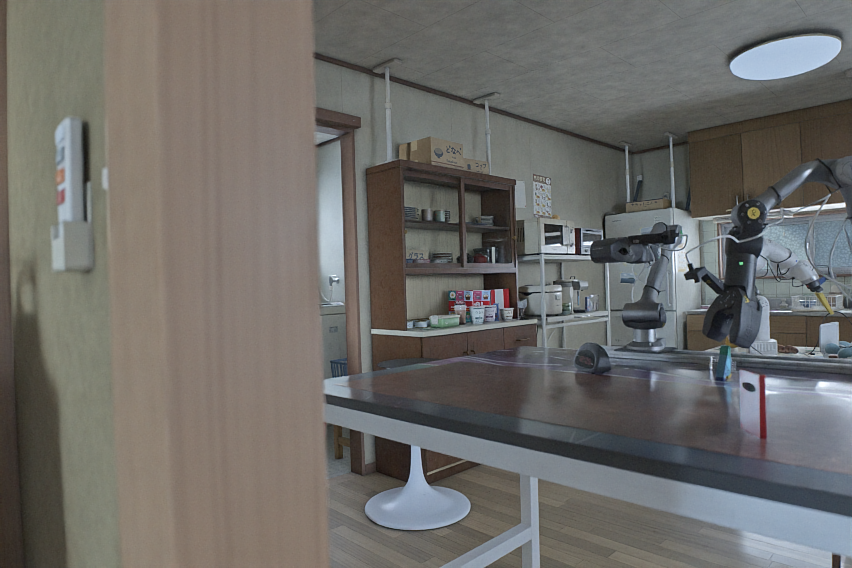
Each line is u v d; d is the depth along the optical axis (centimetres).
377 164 327.8
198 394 31.5
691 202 494.2
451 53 311.7
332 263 491.0
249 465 33.5
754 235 128.1
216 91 32.6
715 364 139.9
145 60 31.4
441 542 235.4
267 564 34.1
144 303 32.2
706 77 358.5
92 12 54.0
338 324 457.0
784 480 62.3
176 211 30.8
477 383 131.2
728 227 514.1
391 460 318.6
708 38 298.8
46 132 71.6
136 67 32.6
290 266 35.8
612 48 310.2
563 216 477.5
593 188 514.3
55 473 72.8
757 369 136.4
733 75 355.6
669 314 478.6
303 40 36.8
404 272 307.9
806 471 64.8
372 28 277.9
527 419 95.6
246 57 33.9
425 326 324.4
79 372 60.6
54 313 69.9
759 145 453.0
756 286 489.7
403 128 351.2
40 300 77.0
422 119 363.0
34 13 77.7
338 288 485.3
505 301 378.6
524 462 88.0
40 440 80.4
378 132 337.0
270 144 35.0
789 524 61.8
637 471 73.7
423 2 253.5
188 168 31.3
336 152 482.9
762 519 63.8
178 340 30.8
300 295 36.2
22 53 85.6
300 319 36.2
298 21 36.5
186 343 31.1
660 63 333.5
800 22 280.2
